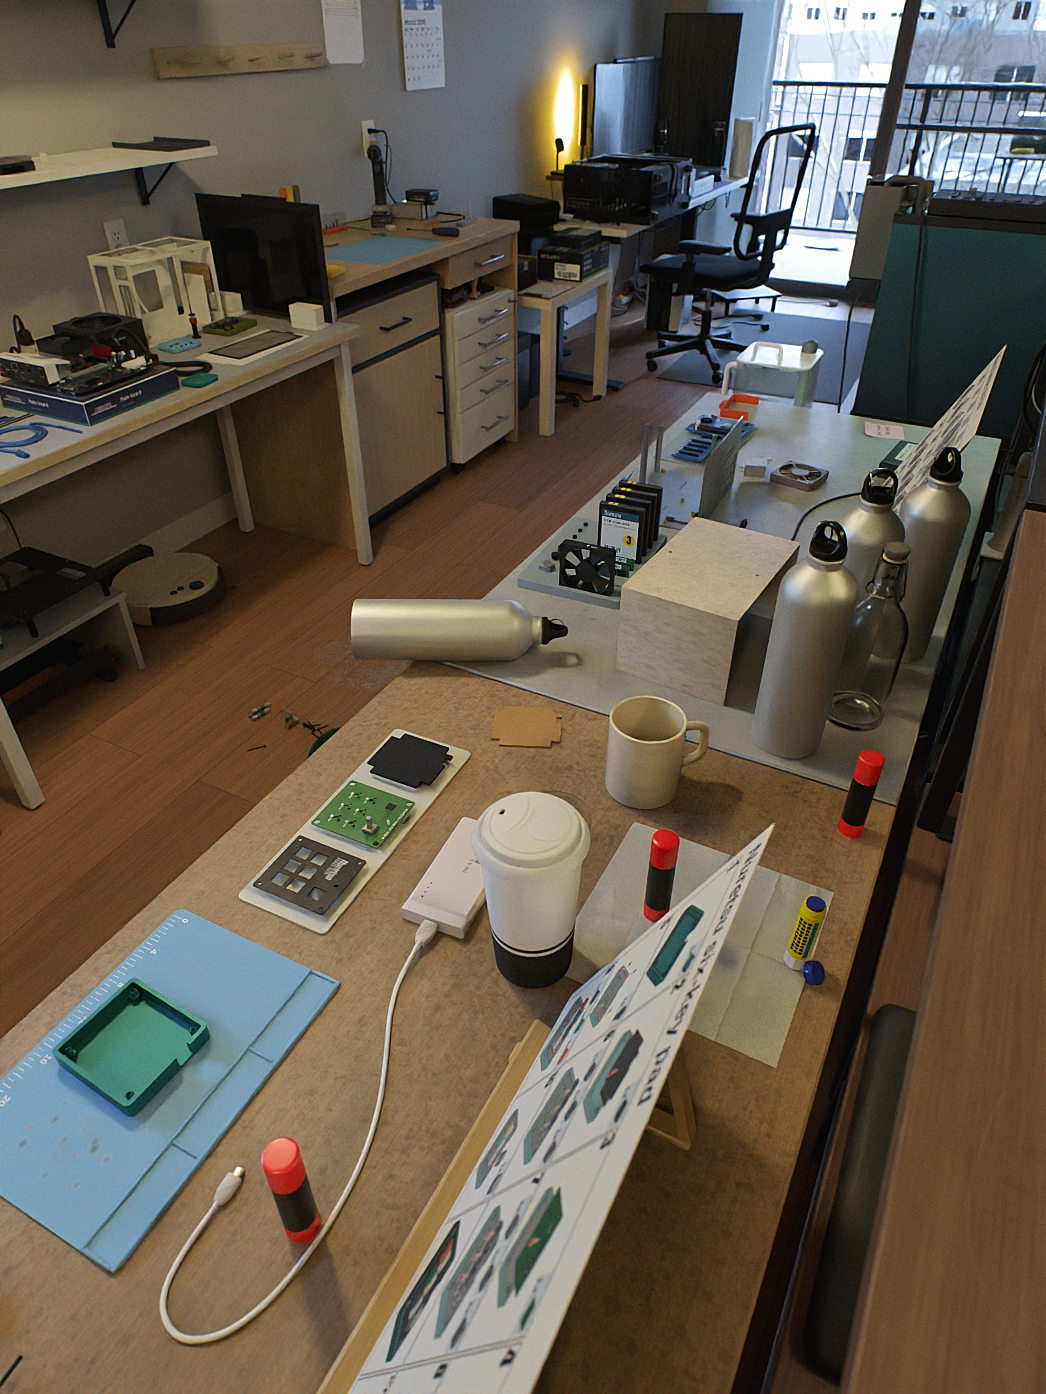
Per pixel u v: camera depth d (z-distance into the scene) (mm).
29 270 2380
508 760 1041
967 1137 368
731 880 564
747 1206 651
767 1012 777
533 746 1058
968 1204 347
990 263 1700
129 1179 665
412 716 1107
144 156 2308
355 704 2410
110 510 2820
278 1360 578
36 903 1873
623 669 1178
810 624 934
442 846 934
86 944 1790
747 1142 688
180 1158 678
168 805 2104
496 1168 600
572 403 4268
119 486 2825
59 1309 601
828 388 4409
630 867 909
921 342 1825
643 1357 578
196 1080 727
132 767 2211
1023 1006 416
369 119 3345
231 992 793
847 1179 671
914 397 1886
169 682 2492
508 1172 566
